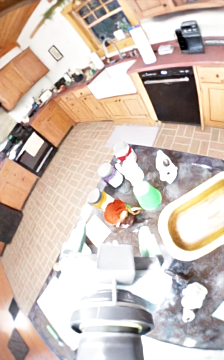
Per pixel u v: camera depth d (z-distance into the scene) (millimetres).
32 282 1609
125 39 1351
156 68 1105
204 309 225
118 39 1419
